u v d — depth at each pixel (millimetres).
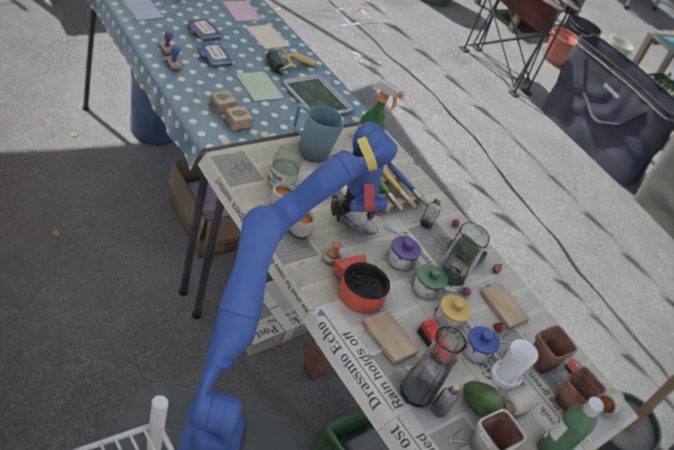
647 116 3573
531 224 3325
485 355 1634
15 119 2836
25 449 1870
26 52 3191
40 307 2232
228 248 2638
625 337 2945
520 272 3052
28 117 2868
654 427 2352
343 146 2126
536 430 1564
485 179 3479
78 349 2168
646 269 3345
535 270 3091
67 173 2703
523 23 5103
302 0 4331
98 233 2535
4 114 2839
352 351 1586
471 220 3213
